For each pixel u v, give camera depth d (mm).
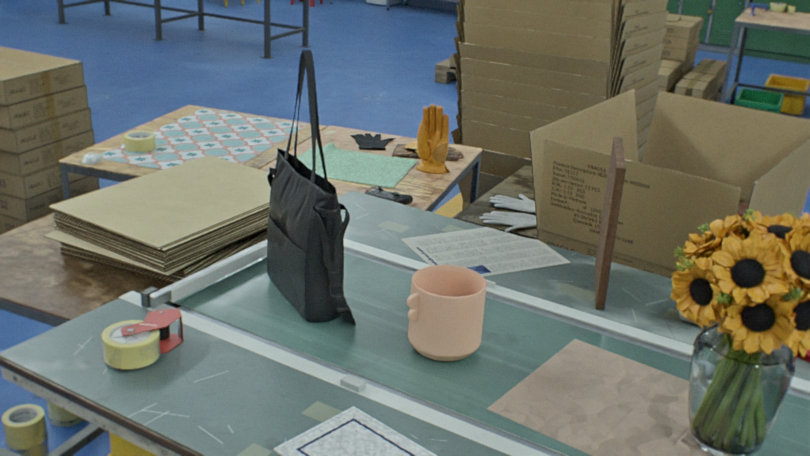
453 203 4781
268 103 6397
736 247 1418
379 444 1565
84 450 2725
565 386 1784
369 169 3205
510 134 4290
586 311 2072
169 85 6710
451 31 9278
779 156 2878
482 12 4180
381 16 9875
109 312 1952
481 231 2473
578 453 1587
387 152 3408
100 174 3098
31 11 9090
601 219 2451
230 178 2612
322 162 1897
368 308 2041
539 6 4016
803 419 1721
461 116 4465
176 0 10134
